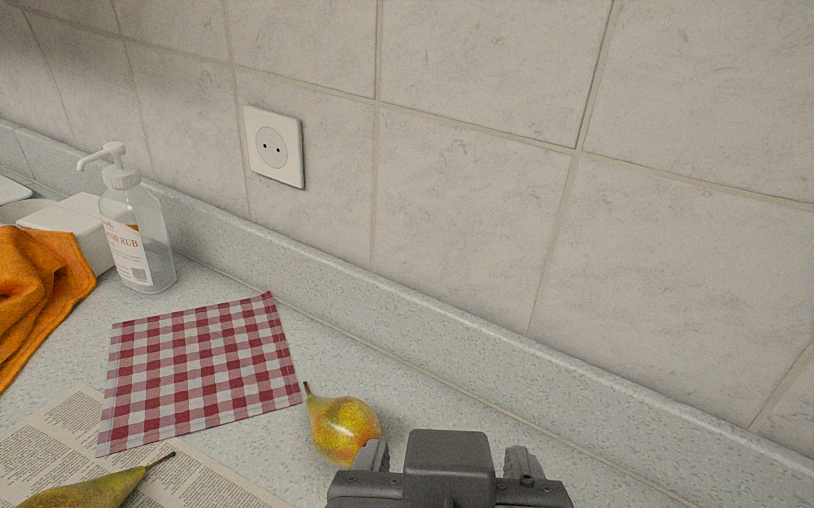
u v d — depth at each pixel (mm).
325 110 544
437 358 588
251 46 559
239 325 659
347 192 580
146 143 753
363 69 496
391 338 616
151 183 764
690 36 347
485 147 464
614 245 440
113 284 717
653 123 382
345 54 499
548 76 407
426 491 170
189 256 777
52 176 909
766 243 379
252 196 675
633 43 366
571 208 446
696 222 397
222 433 524
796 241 370
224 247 721
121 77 711
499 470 506
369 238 595
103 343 621
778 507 446
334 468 498
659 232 415
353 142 543
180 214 744
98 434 514
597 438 515
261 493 472
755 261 388
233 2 545
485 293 539
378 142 527
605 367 501
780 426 437
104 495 428
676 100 367
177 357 607
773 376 421
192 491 470
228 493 470
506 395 556
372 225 585
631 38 365
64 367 587
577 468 513
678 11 345
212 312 677
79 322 649
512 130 443
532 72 412
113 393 557
